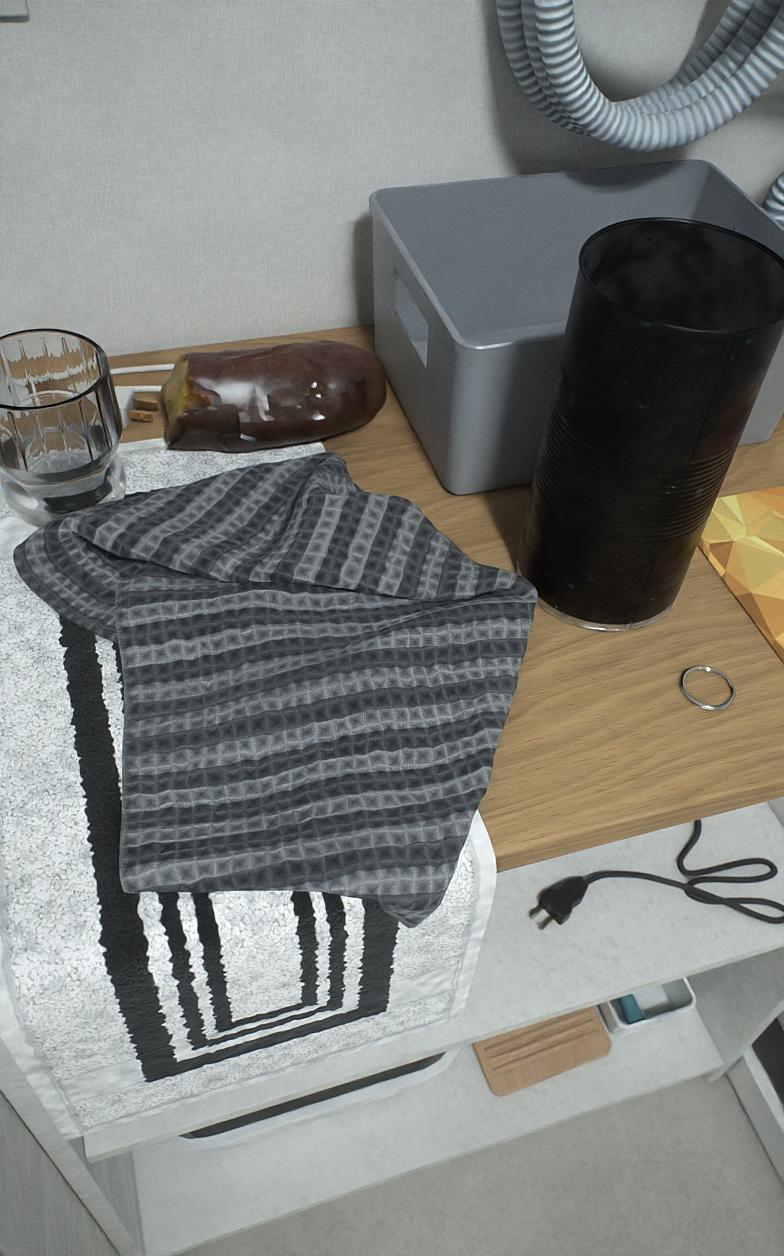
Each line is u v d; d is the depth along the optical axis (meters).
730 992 1.105
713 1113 1.177
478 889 0.491
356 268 0.759
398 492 0.658
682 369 0.453
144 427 0.687
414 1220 1.089
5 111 0.610
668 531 0.529
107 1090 0.528
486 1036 0.813
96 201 0.665
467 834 0.476
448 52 0.663
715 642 0.586
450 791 0.492
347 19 0.630
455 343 0.568
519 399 0.603
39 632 0.559
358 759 0.499
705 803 0.517
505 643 0.553
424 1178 1.116
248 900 0.461
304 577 0.551
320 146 0.683
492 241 0.727
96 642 0.557
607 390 0.476
